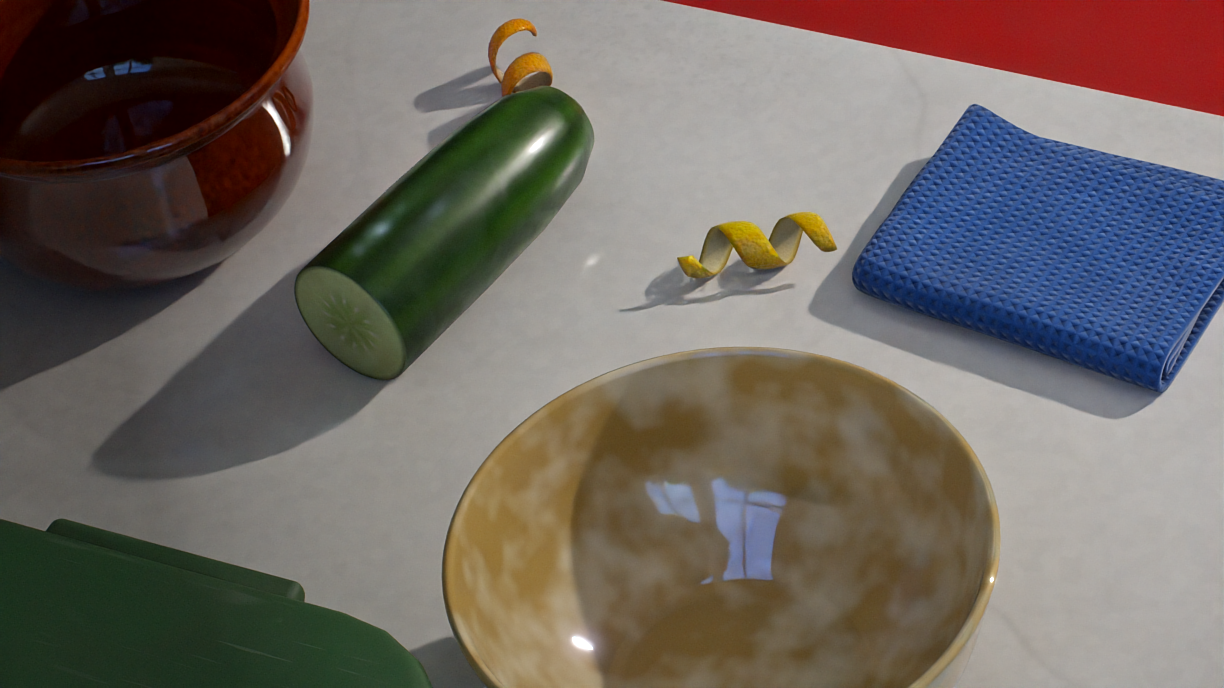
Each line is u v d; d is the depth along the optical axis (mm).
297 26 973
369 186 1032
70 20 1040
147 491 927
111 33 1051
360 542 908
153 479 931
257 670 660
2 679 660
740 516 882
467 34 1093
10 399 961
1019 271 969
